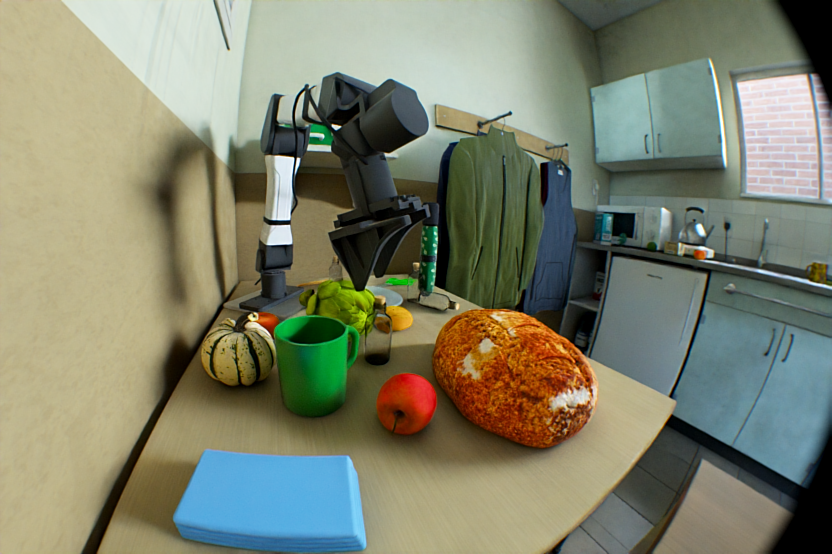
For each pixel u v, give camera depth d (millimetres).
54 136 105
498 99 1040
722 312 511
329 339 310
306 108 366
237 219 865
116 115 174
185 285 394
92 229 163
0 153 65
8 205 77
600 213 1274
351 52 837
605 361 1125
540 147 1138
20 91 66
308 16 761
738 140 478
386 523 139
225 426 228
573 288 1425
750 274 384
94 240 166
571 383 188
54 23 69
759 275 344
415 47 892
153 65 217
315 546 112
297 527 114
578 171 1287
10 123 66
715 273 550
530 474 162
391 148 268
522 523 120
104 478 126
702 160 663
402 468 190
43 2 52
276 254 578
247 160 833
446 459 196
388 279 888
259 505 126
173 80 279
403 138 246
